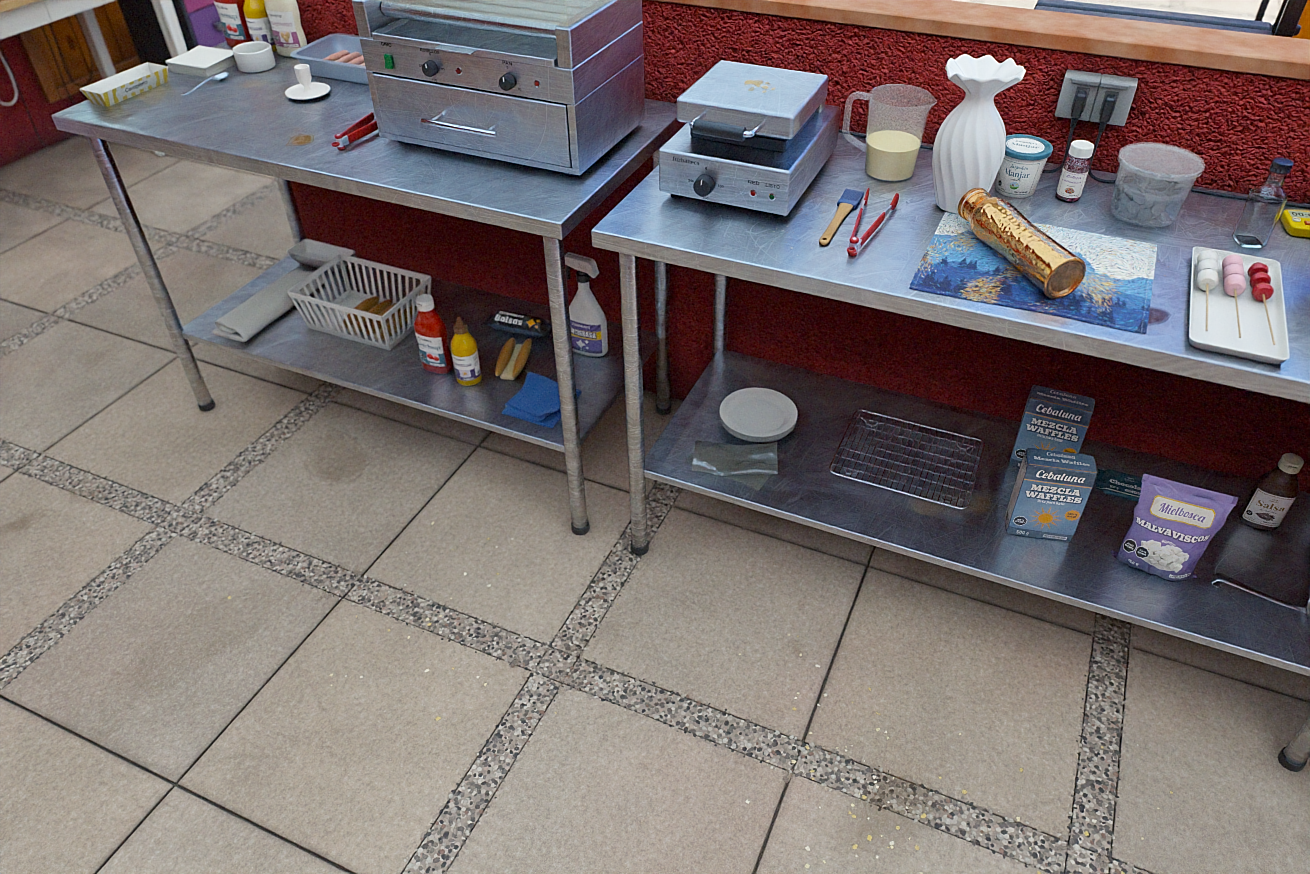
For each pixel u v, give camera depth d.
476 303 2.601
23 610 2.129
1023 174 1.710
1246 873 1.649
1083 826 1.718
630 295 1.770
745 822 1.731
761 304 2.365
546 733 1.876
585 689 1.954
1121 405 2.124
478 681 1.970
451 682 1.969
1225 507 1.700
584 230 2.456
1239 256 1.515
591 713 1.909
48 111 4.035
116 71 4.243
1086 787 1.776
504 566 2.212
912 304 1.498
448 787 1.790
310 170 1.875
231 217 3.562
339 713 1.916
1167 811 1.737
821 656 2.009
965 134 1.596
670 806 1.756
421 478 2.447
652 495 2.390
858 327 2.287
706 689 1.949
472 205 1.754
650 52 2.082
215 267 3.279
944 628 2.061
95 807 1.768
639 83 1.946
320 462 2.499
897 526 1.938
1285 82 1.630
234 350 2.456
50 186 3.778
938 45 1.827
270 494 2.408
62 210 3.622
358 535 2.294
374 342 2.435
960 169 1.626
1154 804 1.747
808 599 2.127
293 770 1.820
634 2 1.832
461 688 1.958
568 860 1.681
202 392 2.631
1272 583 1.811
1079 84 1.727
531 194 1.781
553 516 2.335
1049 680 1.956
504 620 2.091
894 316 2.228
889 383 2.348
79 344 2.930
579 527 2.270
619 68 1.846
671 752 1.841
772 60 1.980
